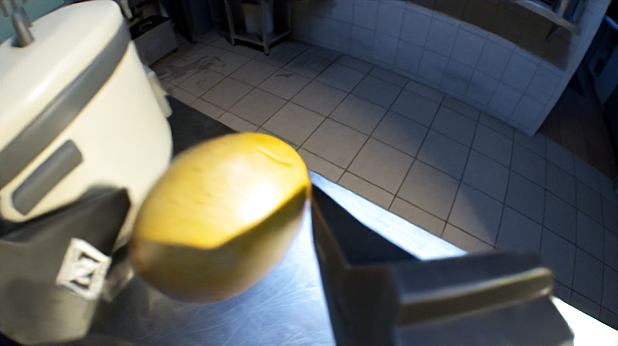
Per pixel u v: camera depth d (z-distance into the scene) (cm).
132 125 28.9
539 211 134.9
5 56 17.4
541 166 155.7
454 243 126.5
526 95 155.9
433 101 191.7
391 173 152.4
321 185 40.1
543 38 123.2
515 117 172.3
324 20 213.1
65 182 21.2
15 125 14.5
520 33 131.7
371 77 207.1
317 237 8.6
